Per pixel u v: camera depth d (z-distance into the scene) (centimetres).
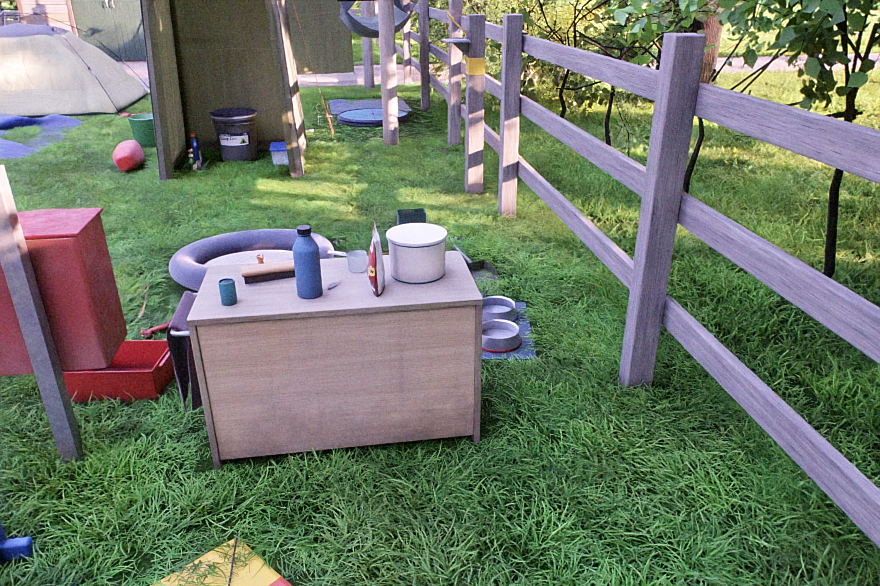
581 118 682.8
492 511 182.6
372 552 166.0
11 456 202.1
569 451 205.0
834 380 235.5
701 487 187.1
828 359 250.4
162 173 480.8
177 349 199.7
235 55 540.1
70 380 229.2
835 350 255.1
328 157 543.3
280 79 469.2
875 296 296.7
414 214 371.2
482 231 374.8
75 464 200.3
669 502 181.1
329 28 848.1
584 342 263.6
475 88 417.7
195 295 209.0
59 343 189.6
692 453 201.5
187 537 173.4
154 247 359.4
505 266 339.7
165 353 239.7
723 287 304.3
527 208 420.0
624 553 165.0
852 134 135.2
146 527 177.9
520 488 186.3
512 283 316.8
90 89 725.1
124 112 737.5
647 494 188.7
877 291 299.5
